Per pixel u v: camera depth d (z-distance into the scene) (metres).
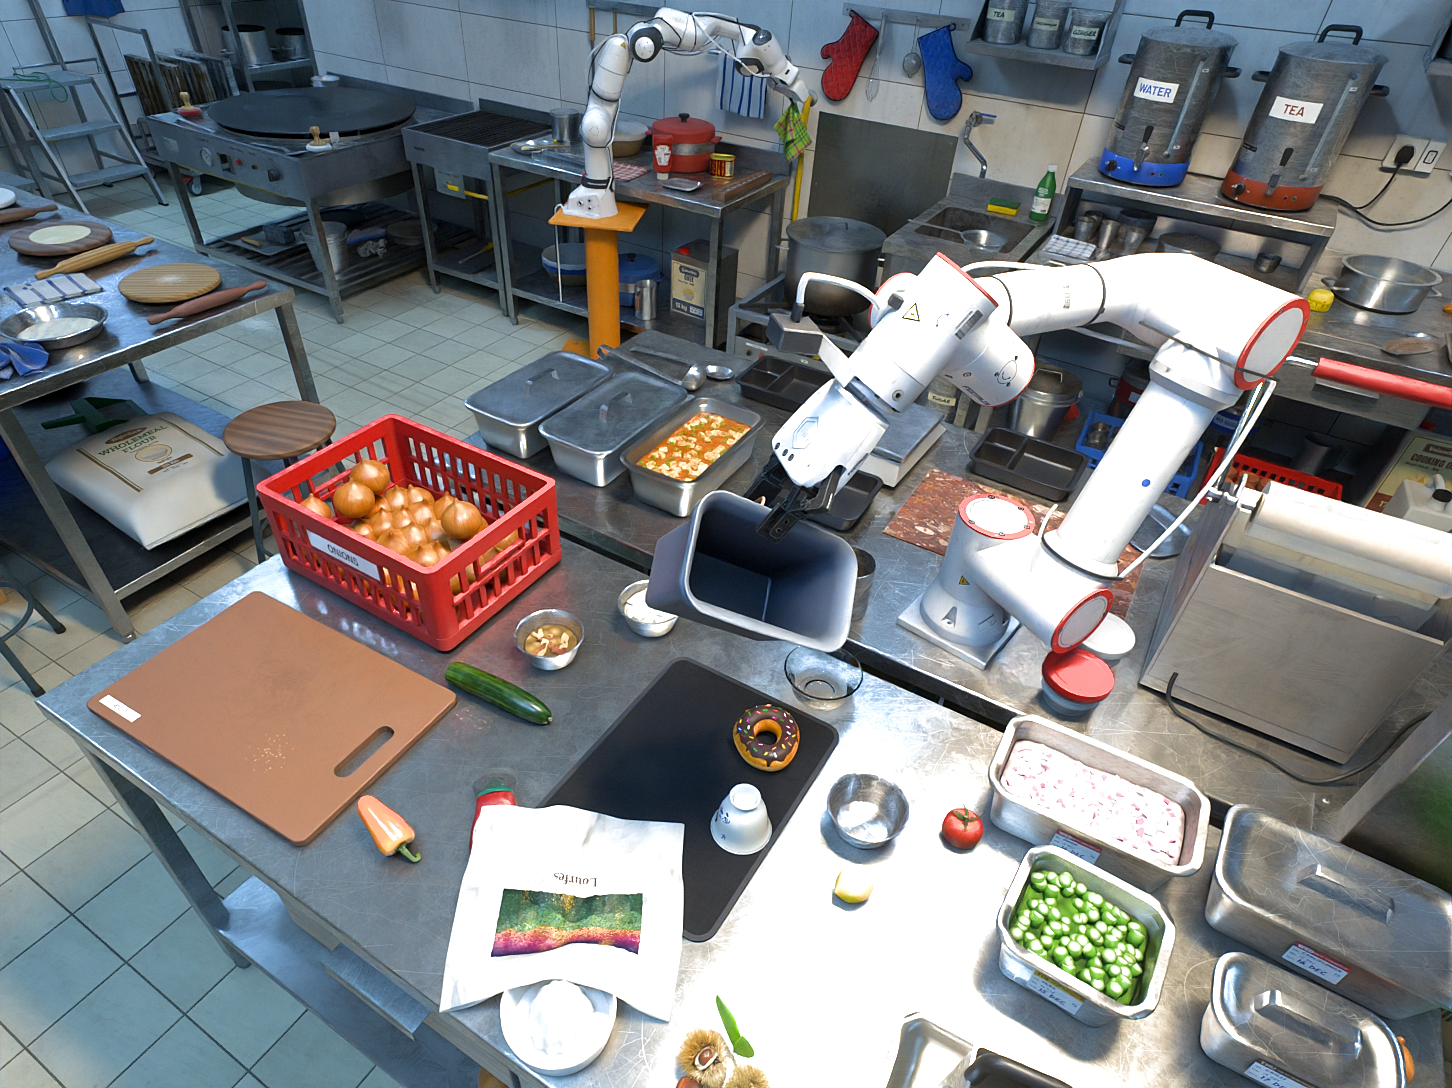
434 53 4.331
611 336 3.775
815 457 0.862
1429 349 2.364
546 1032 0.891
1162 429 1.089
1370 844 1.125
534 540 1.436
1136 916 0.986
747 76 3.174
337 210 4.902
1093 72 2.937
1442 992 0.909
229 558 2.814
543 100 4.147
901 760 1.235
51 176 4.981
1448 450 2.736
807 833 1.136
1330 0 2.546
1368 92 2.439
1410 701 1.370
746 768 1.207
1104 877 0.993
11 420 2.017
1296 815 1.192
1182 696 1.328
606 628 1.414
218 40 5.849
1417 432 2.747
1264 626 1.197
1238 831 1.051
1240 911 0.998
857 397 0.877
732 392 2.045
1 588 2.655
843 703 1.313
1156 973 0.908
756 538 0.950
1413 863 1.108
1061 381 3.066
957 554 1.336
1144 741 1.282
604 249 3.514
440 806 1.141
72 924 1.863
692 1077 0.879
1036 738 1.182
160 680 1.267
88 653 2.466
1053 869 1.024
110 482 2.519
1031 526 1.298
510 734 1.239
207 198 5.490
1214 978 0.905
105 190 5.509
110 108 5.081
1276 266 2.844
